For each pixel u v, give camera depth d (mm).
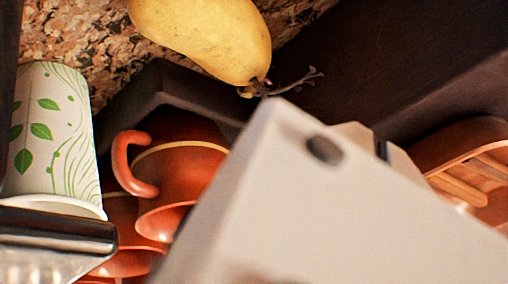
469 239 73
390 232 63
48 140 315
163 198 359
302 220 55
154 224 405
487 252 73
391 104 291
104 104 404
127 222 422
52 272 178
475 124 288
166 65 364
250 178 56
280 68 370
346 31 331
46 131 318
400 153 135
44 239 159
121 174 340
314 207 58
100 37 340
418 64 284
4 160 199
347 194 65
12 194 289
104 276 461
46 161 305
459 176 359
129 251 478
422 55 284
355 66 318
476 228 77
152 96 351
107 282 483
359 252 56
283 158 63
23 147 308
